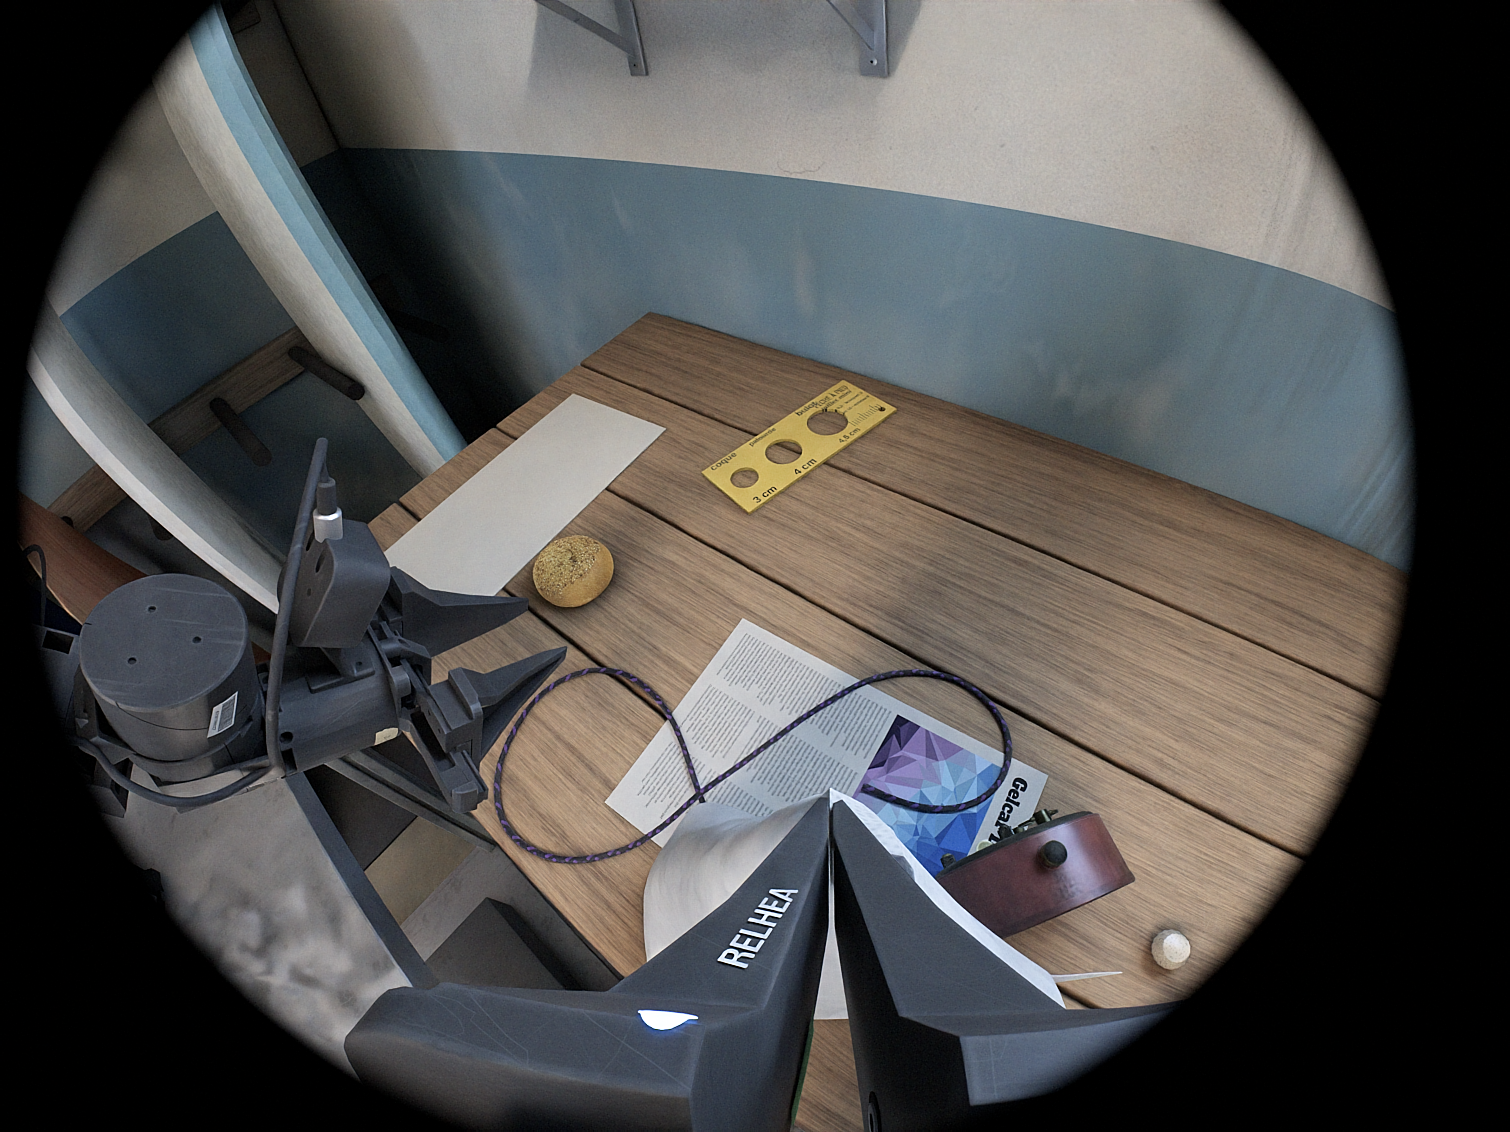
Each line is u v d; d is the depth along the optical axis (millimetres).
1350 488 427
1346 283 347
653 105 647
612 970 941
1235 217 378
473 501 669
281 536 1439
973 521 544
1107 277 469
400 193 1180
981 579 500
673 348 819
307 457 1425
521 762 455
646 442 690
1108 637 445
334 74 1031
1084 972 303
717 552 566
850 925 79
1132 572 478
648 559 573
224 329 1179
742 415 697
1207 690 401
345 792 1362
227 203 887
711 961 62
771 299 733
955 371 632
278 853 439
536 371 1325
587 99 700
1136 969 296
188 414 1157
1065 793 376
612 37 581
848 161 551
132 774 502
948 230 534
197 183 1033
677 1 541
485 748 314
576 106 719
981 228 513
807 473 615
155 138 933
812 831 95
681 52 579
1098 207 439
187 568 1279
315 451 219
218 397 1194
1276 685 390
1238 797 347
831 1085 289
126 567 1089
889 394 680
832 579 525
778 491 600
